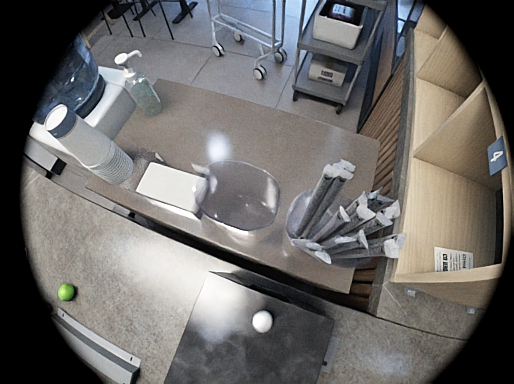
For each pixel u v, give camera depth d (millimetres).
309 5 2315
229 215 526
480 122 371
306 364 263
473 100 341
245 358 266
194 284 463
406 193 521
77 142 397
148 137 606
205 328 279
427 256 460
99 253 484
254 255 494
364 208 252
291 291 458
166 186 523
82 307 440
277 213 527
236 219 523
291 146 592
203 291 295
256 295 293
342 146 591
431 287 365
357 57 1281
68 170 1589
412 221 489
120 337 422
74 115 379
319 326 279
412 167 537
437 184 521
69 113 364
